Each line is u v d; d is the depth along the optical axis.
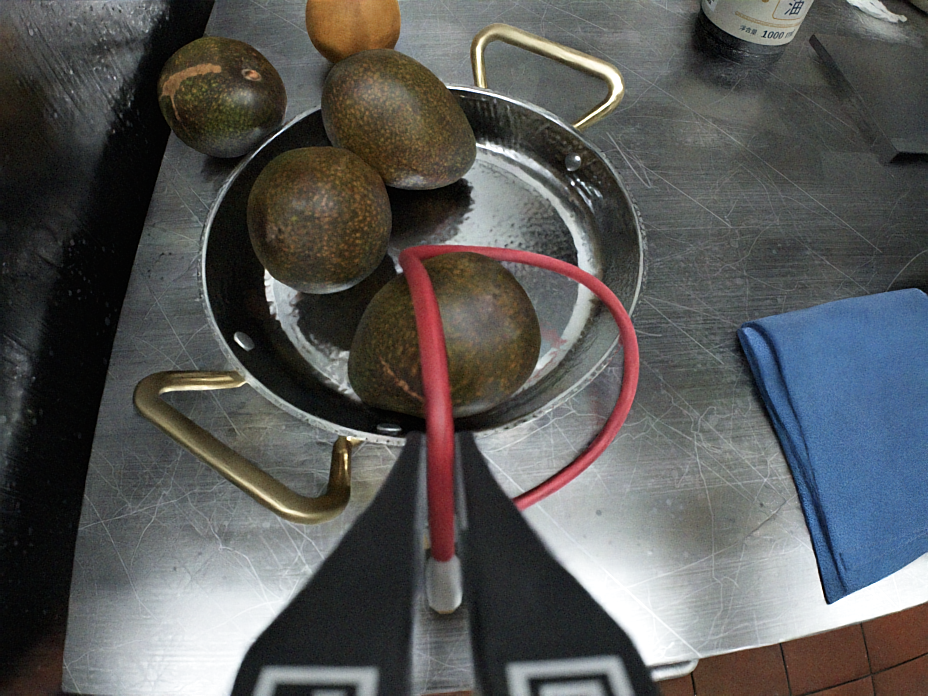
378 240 0.252
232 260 0.281
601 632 0.065
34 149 0.243
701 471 0.253
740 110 0.379
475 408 0.212
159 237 0.308
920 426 0.260
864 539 0.231
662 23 0.429
